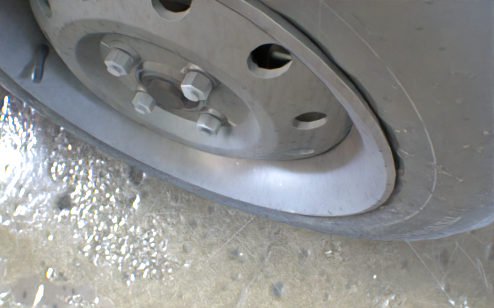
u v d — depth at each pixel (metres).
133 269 0.521
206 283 0.514
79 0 0.191
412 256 0.519
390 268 0.515
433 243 0.524
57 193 0.565
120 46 0.252
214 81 0.250
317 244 0.531
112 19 0.191
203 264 0.523
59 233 0.541
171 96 0.281
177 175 0.461
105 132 0.424
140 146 0.444
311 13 0.101
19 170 0.578
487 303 0.485
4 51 0.276
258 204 0.422
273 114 0.235
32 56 0.314
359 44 0.104
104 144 0.454
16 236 0.539
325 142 0.284
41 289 0.507
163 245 0.534
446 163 0.144
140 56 0.264
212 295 0.507
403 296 0.498
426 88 0.104
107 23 0.197
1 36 0.258
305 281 0.512
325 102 0.225
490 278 0.499
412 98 0.116
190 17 0.178
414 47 0.089
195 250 0.531
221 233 0.539
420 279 0.506
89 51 0.272
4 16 0.242
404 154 0.164
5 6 0.233
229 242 0.534
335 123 0.250
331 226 0.371
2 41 0.265
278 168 0.396
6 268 0.517
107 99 0.344
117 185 0.568
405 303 0.494
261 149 0.308
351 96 0.133
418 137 0.140
